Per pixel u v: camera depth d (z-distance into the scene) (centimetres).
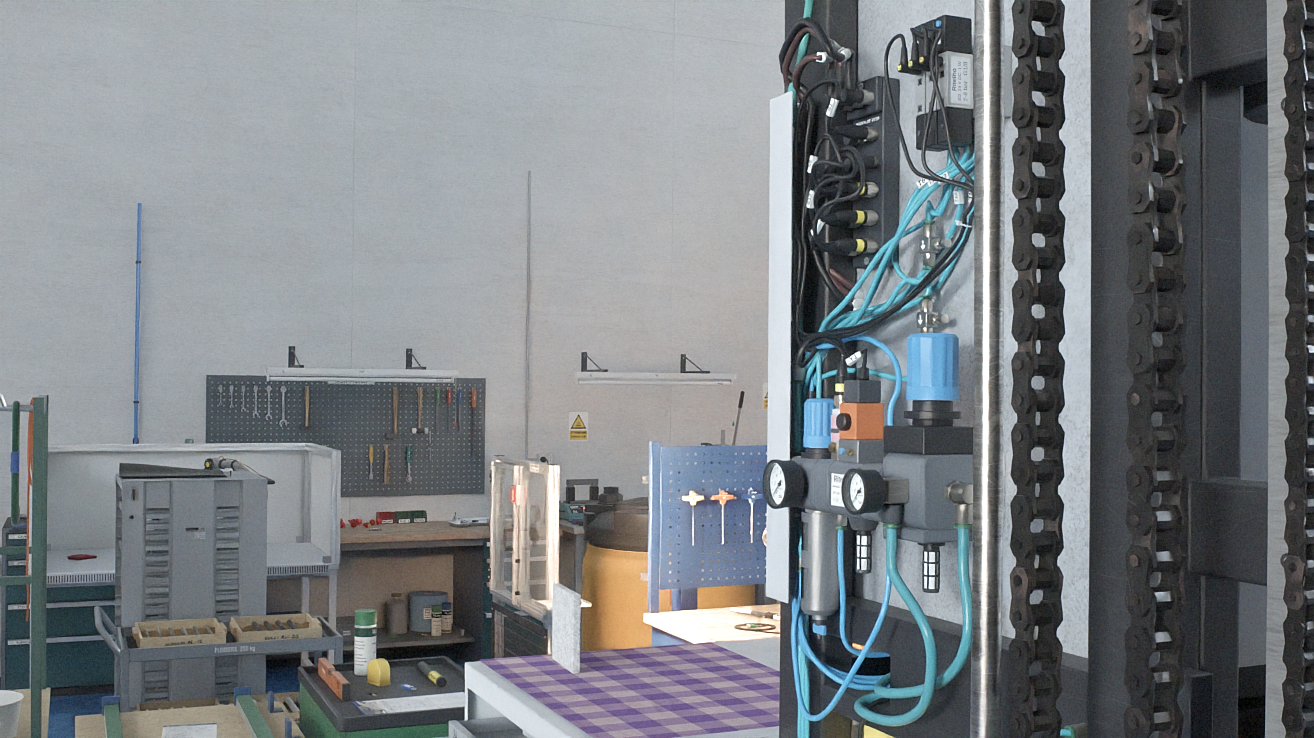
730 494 571.8
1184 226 96.7
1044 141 94.5
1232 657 98.3
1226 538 93.3
